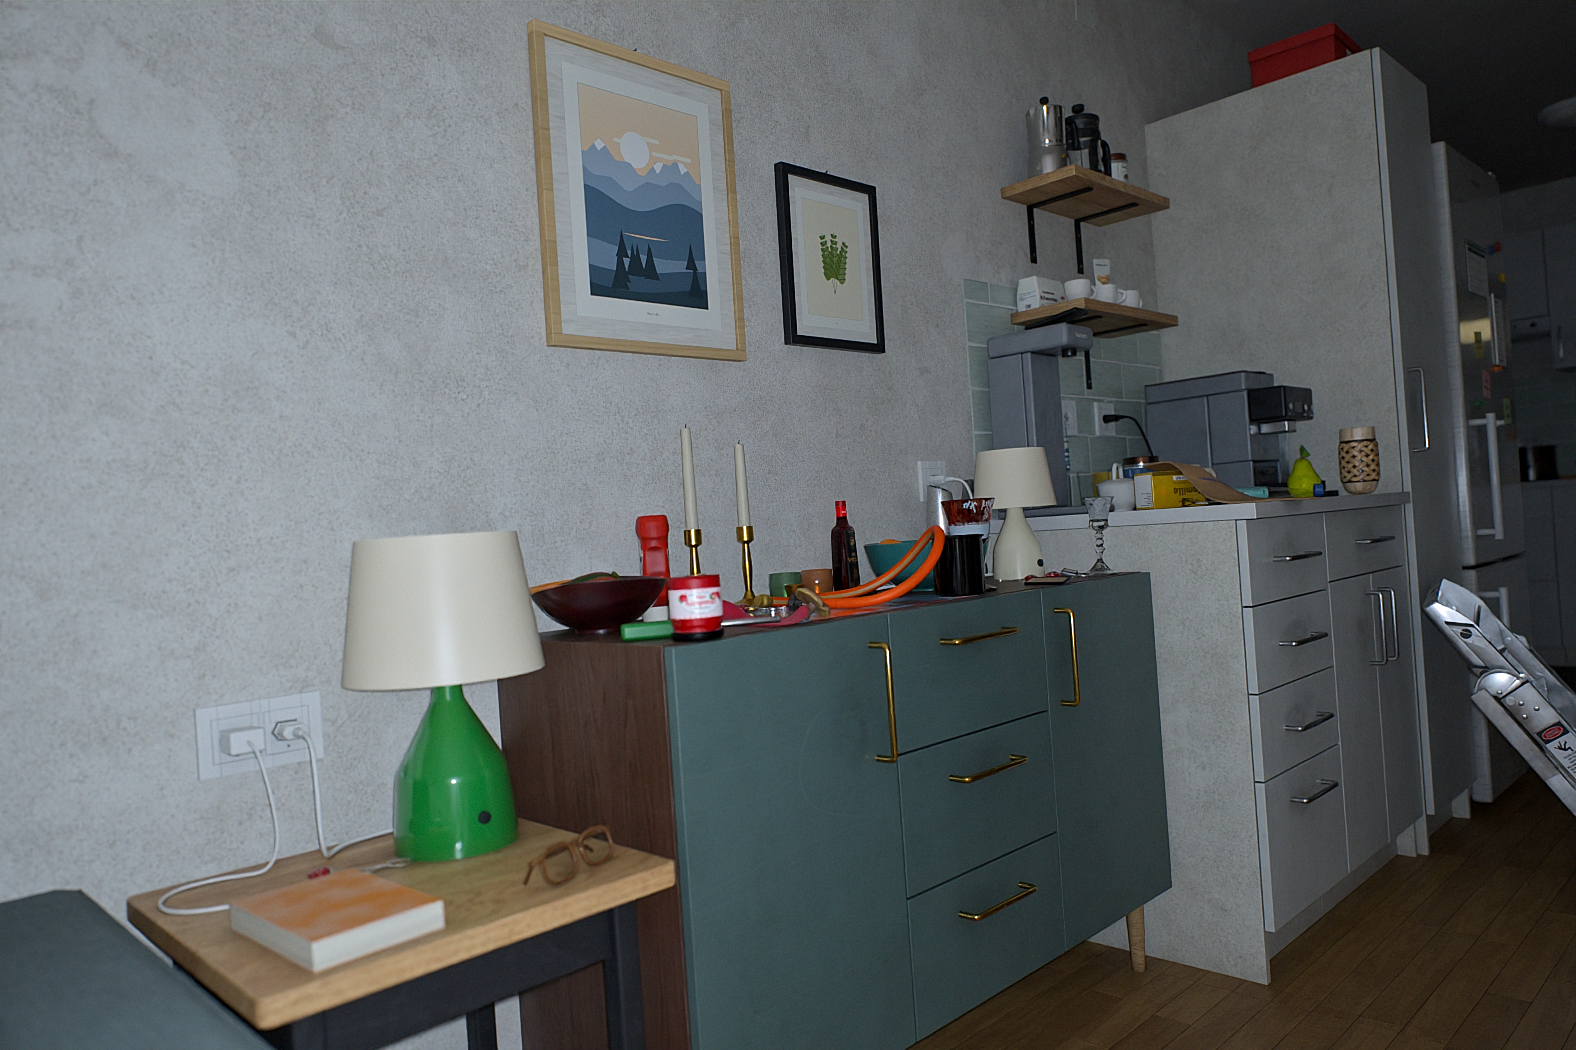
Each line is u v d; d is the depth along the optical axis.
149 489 1.266
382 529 1.460
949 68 2.432
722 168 1.908
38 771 1.176
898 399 2.244
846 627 1.481
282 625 1.363
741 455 1.835
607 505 1.719
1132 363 2.953
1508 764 3.037
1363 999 1.917
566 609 1.478
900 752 1.547
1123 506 2.365
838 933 1.439
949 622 1.643
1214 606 2.040
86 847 1.203
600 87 1.730
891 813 1.527
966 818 1.648
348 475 1.431
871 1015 1.476
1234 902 2.038
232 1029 0.770
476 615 1.243
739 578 1.908
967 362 2.419
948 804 1.618
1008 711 1.740
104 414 1.238
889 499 2.207
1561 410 5.581
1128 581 2.035
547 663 1.466
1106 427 2.815
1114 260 2.918
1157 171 3.061
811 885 1.408
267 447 1.361
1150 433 2.816
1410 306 2.710
